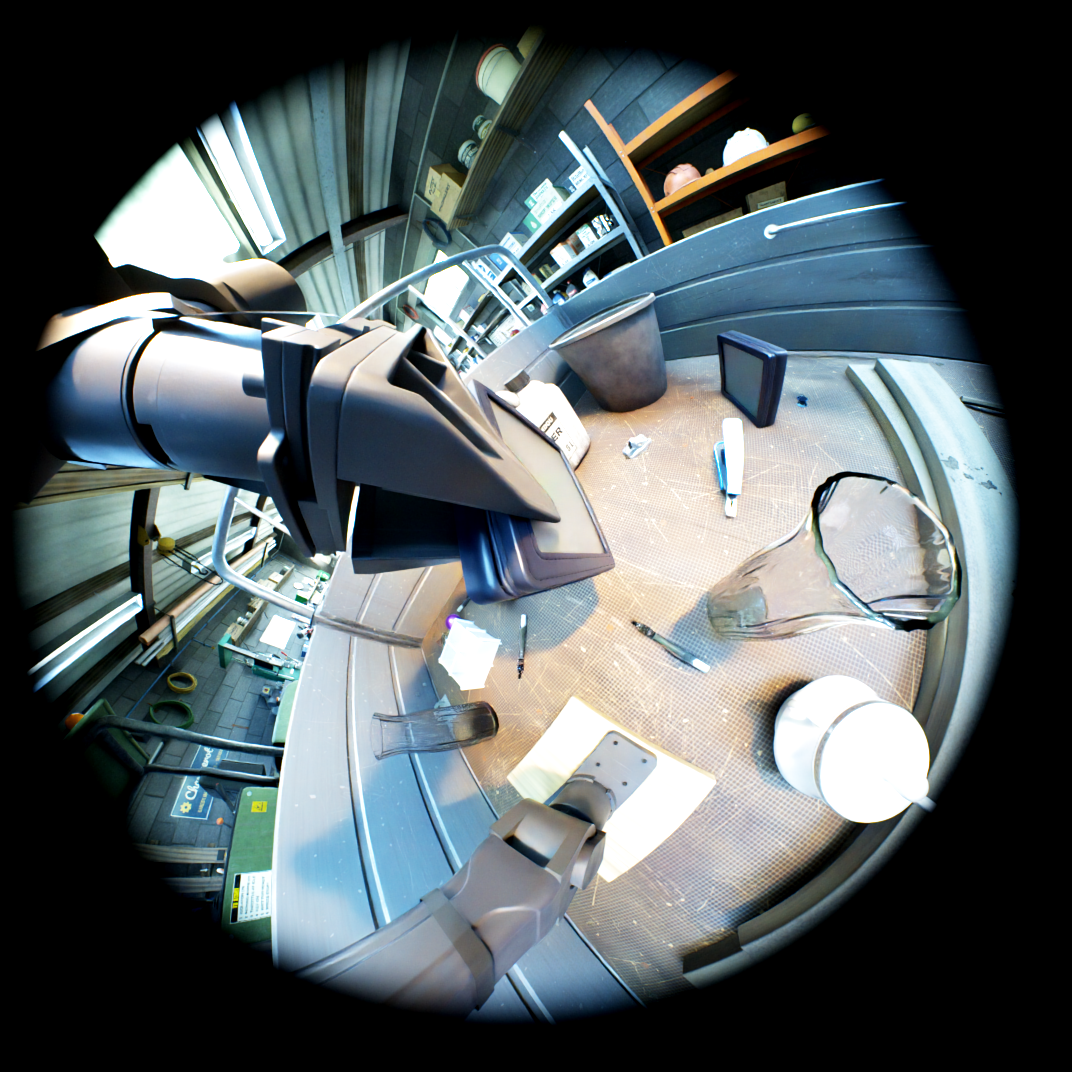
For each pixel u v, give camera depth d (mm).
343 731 133
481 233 574
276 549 2911
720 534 168
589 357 298
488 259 837
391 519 71
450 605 488
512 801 116
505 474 65
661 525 238
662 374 289
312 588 3175
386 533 67
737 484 144
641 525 262
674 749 80
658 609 190
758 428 148
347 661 266
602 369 313
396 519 73
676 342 295
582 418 512
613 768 93
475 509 79
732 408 192
